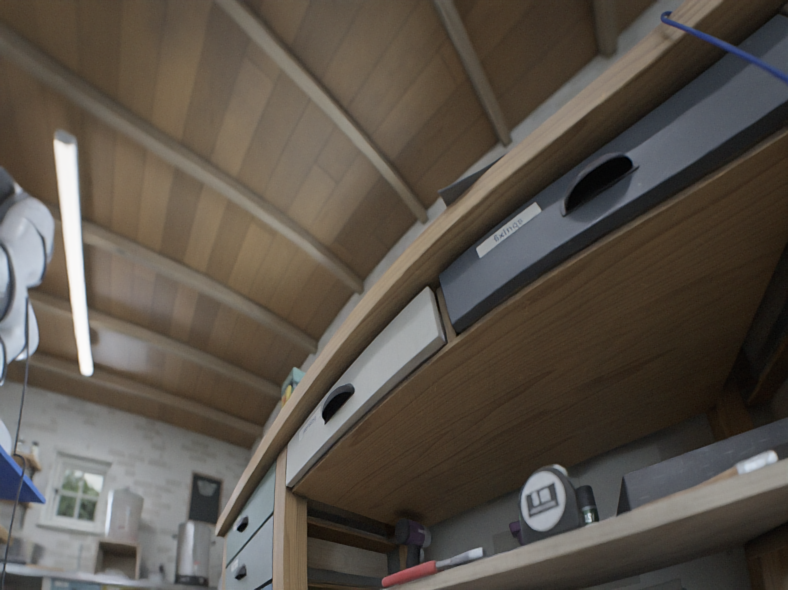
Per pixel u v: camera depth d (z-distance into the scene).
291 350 2.072
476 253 0.298
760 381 0.247
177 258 1.170
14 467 0.284
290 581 0.647
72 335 1.227
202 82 0.520
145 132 0.557
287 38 0.476
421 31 0.492
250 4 0.364
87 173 0.587
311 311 1.789
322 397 0.575
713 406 0.361
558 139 0.169
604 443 0.543
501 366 0.378
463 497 0.798
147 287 1.239
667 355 0.295
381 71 0.618
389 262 1.438
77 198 0.603
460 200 0.273
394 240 1.388
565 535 0.261
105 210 0.758
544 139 0.178
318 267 1.498
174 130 0.626
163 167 0.734
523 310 0.289
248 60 0.507
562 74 0.536
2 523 1.177
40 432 1.435
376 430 0.510
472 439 0.550
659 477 0.255
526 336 0.324
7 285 0.222
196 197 0.923
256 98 0.634
